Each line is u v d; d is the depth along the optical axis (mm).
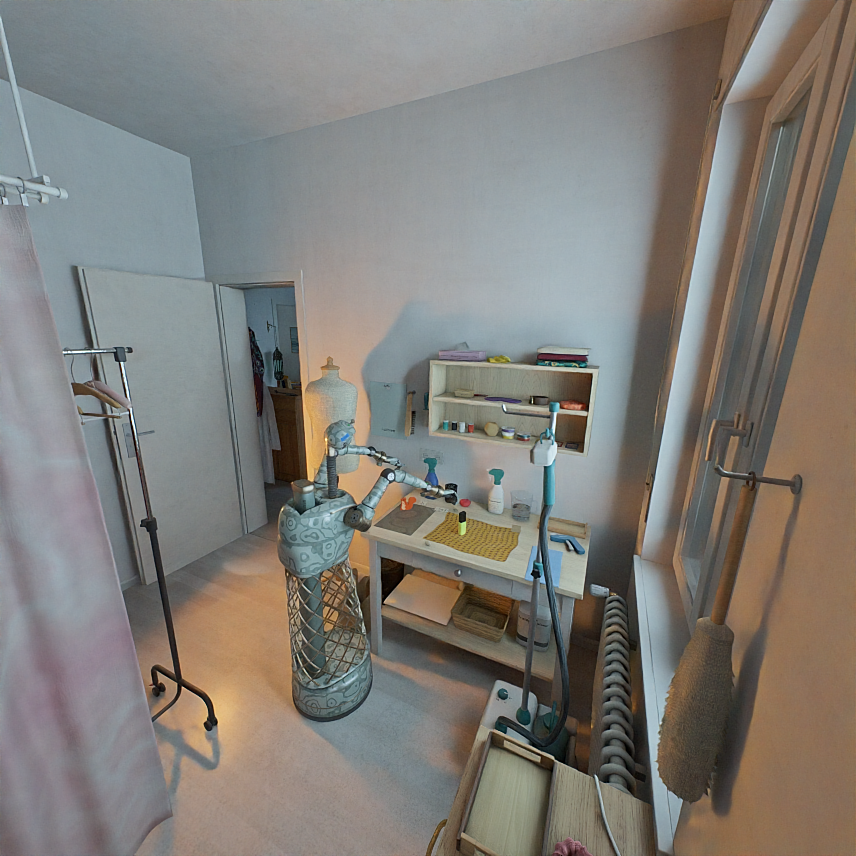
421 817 1471
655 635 1316
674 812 837
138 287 2444
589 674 2088
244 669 2084
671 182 1632
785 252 941
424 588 2352
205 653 2182
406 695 1950
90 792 1205
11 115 1963
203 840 1400
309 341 2650
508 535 1972
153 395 2601
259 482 3483
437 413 2212
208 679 2024
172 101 2063
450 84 1870
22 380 977
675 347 1589
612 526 2051
